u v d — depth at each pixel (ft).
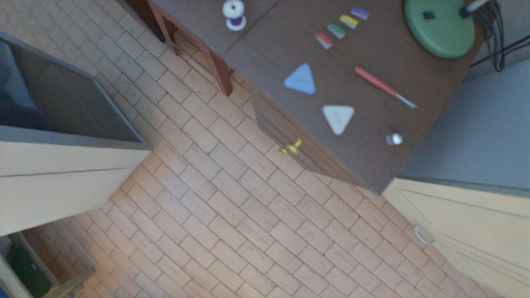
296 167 3.725
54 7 3.862
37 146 1.486
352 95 1.253
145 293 3.636
